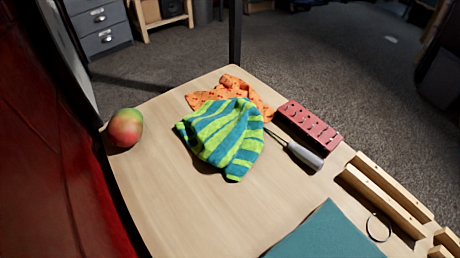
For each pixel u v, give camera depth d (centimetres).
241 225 37.0
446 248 29.6
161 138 50.7
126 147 45.9
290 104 55.5
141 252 37.7
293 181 43.7
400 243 32.7
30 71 25.6
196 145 47.9
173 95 62.3
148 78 109.1
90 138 51.4
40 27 26.8
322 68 122.0
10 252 8.1
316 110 94.5
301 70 118.4
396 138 84.0
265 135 52.4
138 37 151.4
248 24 169.0
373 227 35.8
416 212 34.9
